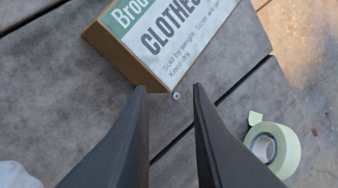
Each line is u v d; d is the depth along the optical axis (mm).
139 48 195
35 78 211
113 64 235
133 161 75
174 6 207
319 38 1621
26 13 208
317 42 1613
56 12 218
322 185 1640
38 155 212
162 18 203
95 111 232
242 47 304
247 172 60
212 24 223
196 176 278
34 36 211
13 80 204
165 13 204
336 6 1693
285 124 336
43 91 214
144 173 90
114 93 239
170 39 206
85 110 228
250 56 310
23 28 208
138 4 194
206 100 86
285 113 336
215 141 69
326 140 1656
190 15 214
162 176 261
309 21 1580
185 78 272
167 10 205
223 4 228
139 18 195
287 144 260
